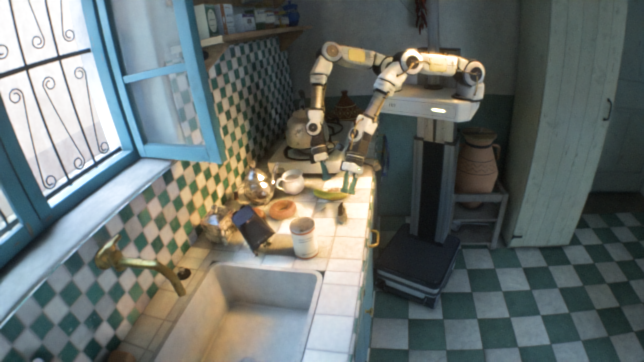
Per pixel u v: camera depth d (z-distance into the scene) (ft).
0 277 1.447
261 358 2.508
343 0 5.567
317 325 2.199
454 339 4.608
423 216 5.565
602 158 7.040
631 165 6.870
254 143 4.854
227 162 4.018
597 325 4.055
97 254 1.779
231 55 3.992
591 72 4.048
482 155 5.612
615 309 4.192
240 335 2.745
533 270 5.587
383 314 5.313
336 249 2.960
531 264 5.743
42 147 12.279
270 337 2.712
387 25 5.677
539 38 4.340
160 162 2.985
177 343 2.219
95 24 2.385
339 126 5.477
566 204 5.408
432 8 3.588
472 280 5.695
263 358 2.507
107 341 1.916
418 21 5.512
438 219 5.391
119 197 2.369
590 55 3.913
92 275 1.875
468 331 4.691
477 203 6.185
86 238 1.898
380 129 6.868
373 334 4.959
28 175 1.770
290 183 3.823
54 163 13.098
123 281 2.186
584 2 3.513
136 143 3.027
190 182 3.208
